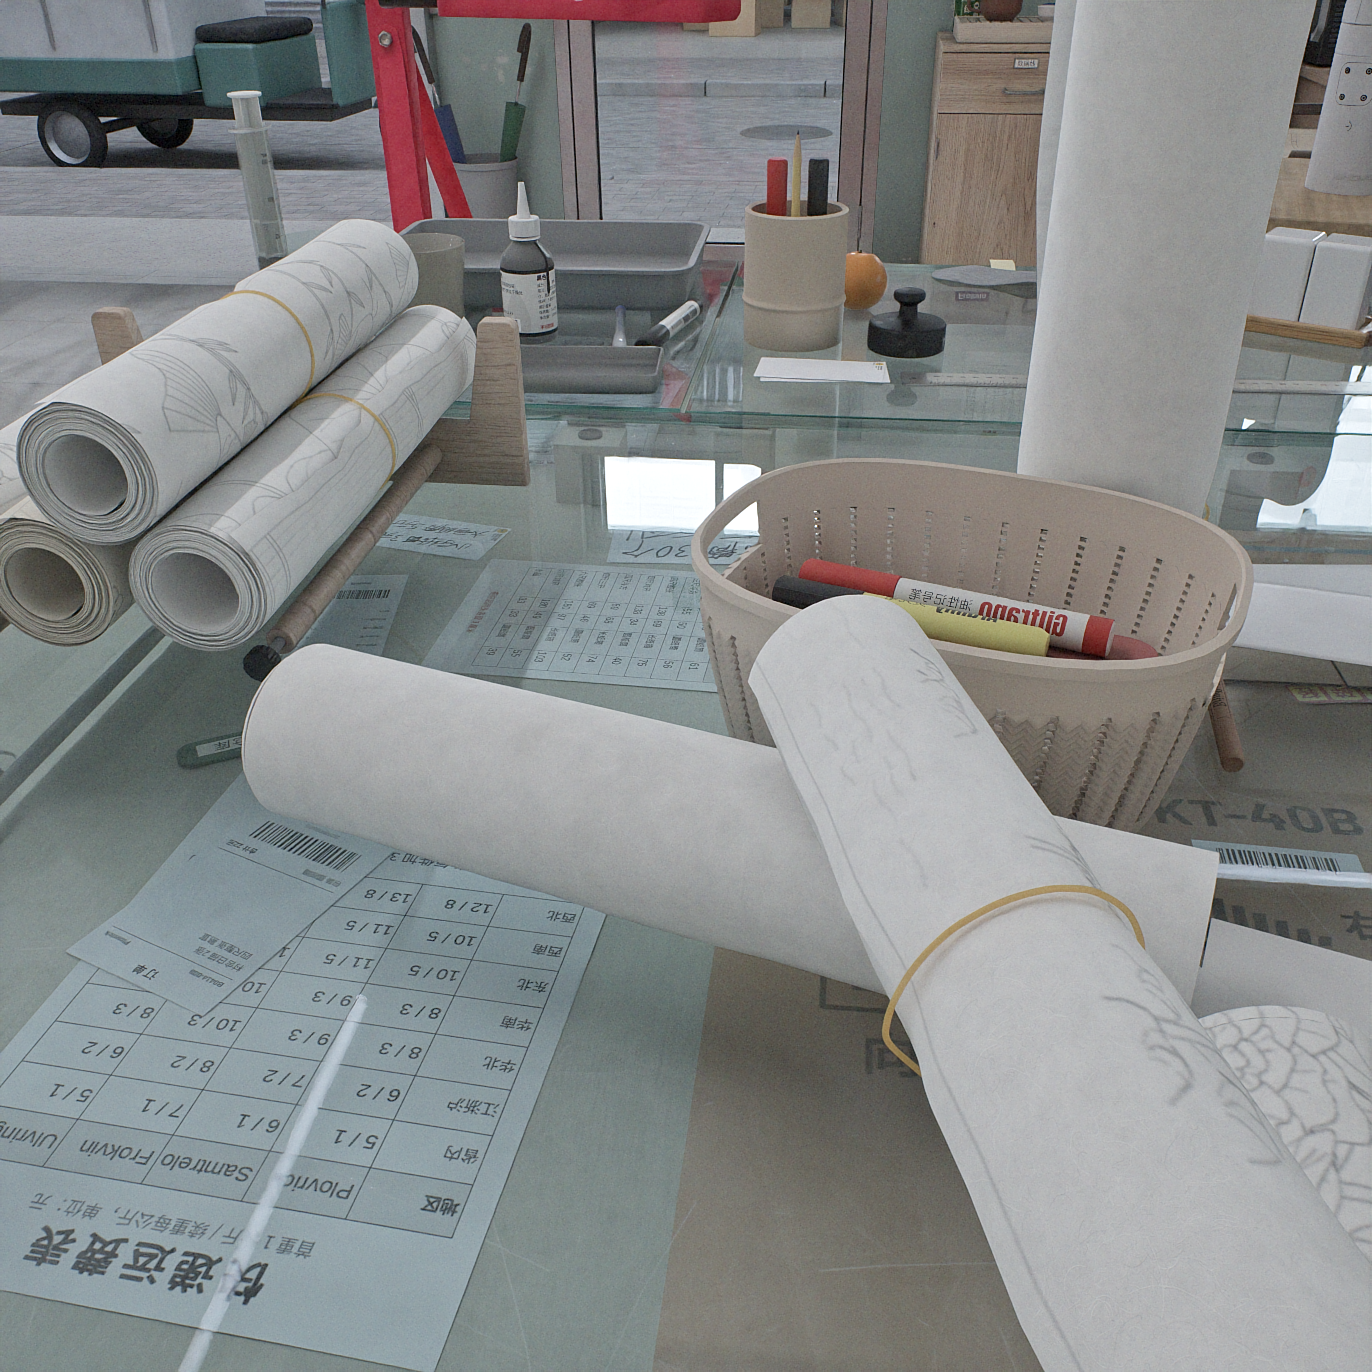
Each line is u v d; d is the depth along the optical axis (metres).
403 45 2.392
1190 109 0.488
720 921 0.422
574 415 0.938
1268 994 0.436
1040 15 3.517
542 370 1.022
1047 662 0.435
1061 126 0.538
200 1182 0.446
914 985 0.290
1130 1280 0.213
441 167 2.621
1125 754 0.459
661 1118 0.469
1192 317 0.528
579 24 3.970
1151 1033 0.249
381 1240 0.426
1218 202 0.505
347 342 0.706
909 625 0.398
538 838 0.440
